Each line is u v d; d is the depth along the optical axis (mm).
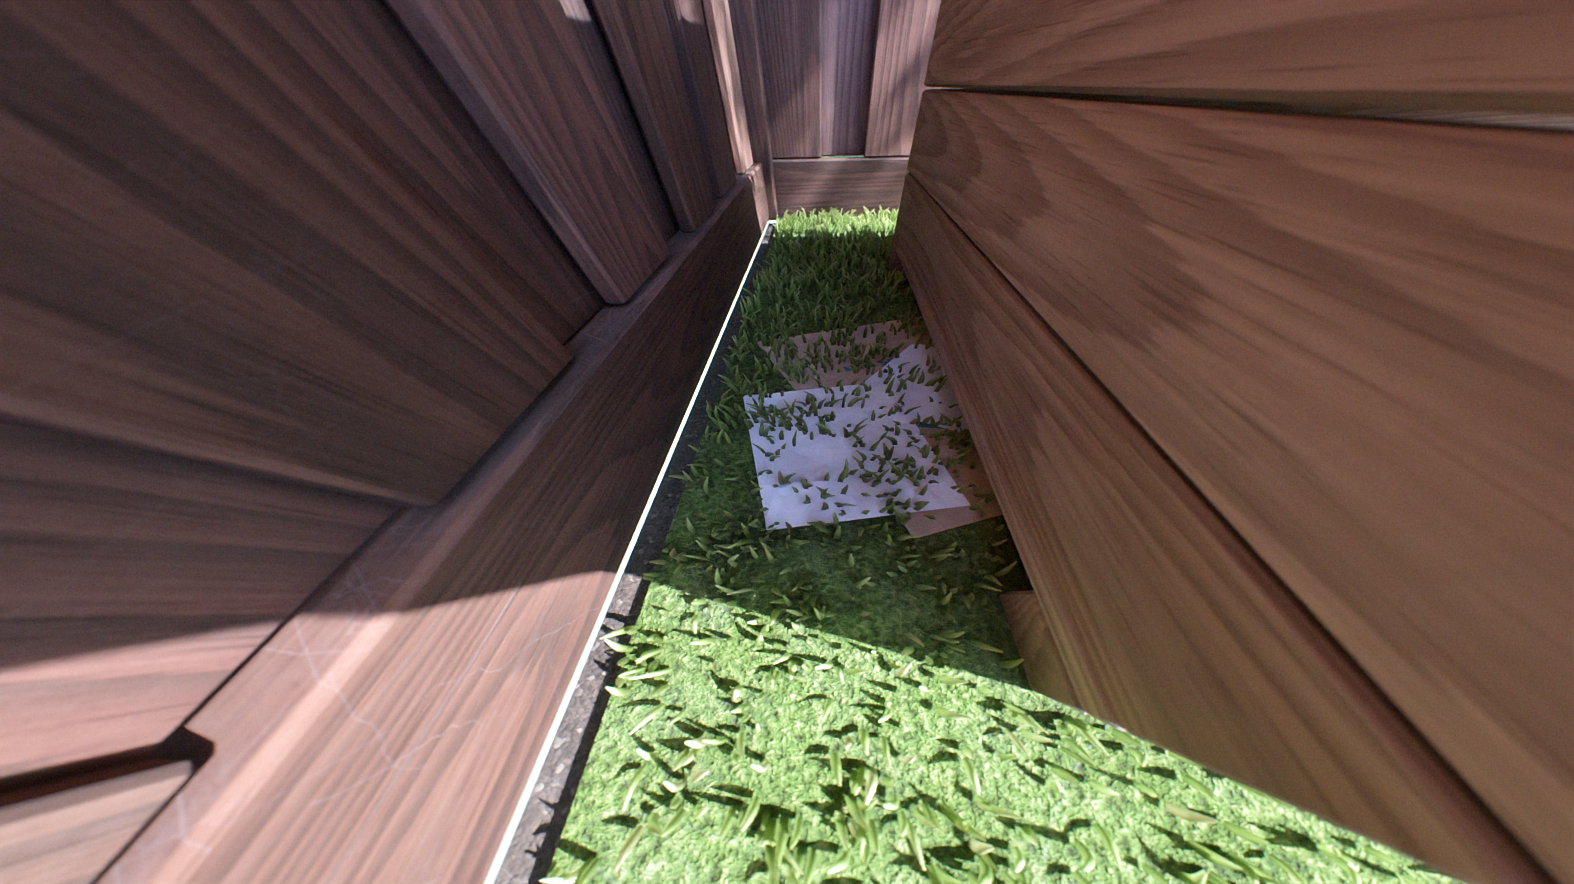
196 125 88
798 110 739
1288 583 92
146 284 82
